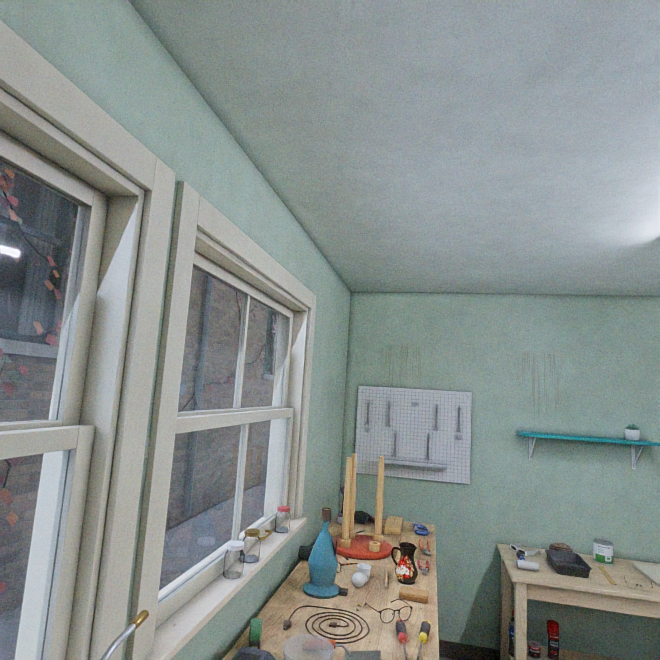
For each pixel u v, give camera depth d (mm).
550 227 2016
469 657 3035
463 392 3265
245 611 1662
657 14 897
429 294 3438
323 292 2680
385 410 3361
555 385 3168
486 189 1690
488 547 3110
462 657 3044
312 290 2437
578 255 2369
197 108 1224
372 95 1196
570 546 3010
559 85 1114
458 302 3385
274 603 1725
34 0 726
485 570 3094
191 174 1205
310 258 2378
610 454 3038
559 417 3134
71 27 800
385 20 953
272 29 995
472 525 3150
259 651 1328
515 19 930
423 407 3308
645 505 2955
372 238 2304
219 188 1362
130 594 1009
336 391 3138
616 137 1314
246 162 1547
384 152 1475
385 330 3468
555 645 2750
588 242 2171
